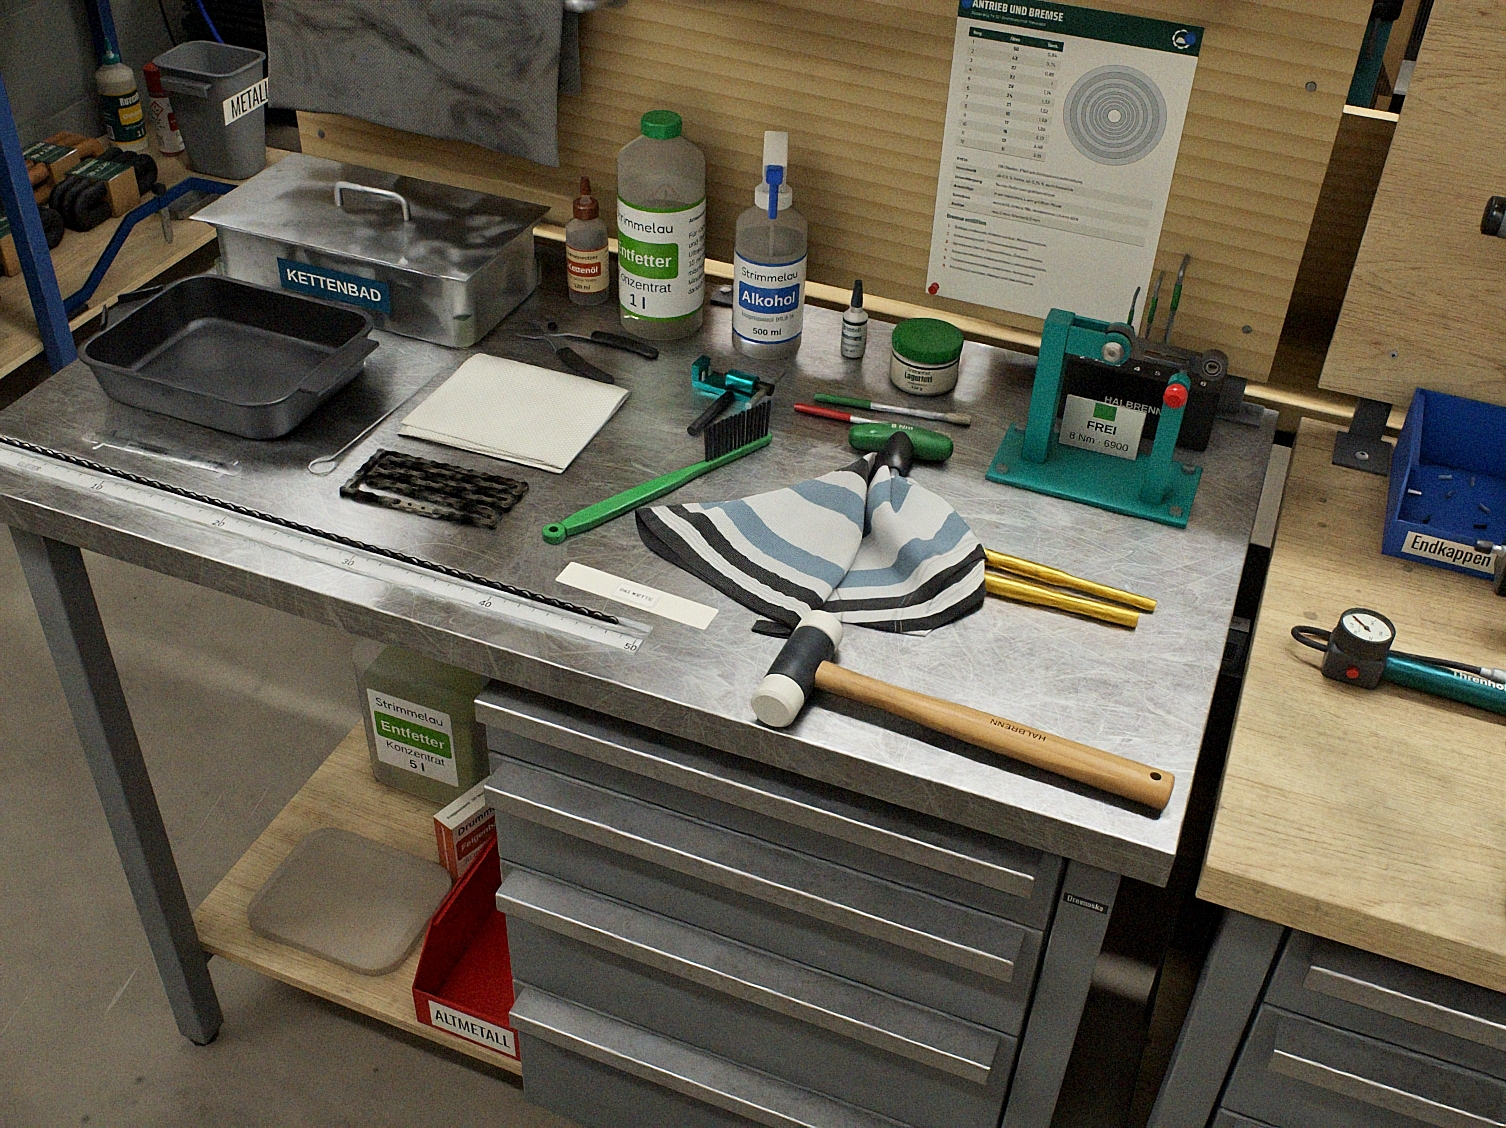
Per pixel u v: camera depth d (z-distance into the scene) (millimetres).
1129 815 1059
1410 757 1113
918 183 1439
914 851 1145
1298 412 1496
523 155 1516
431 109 1521
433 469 1345
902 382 1475
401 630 1205
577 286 1579
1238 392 1452
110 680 1543
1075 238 1411
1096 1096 1899
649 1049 1478
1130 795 1059
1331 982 1062
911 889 1227
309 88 1563
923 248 1476
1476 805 1078
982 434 1429
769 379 1491
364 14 1484
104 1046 1903
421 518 1296
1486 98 1223
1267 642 1209
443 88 1501
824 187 1478
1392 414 1483
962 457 1397
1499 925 994
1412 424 1331
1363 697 1162
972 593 1224
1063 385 1432
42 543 1403
